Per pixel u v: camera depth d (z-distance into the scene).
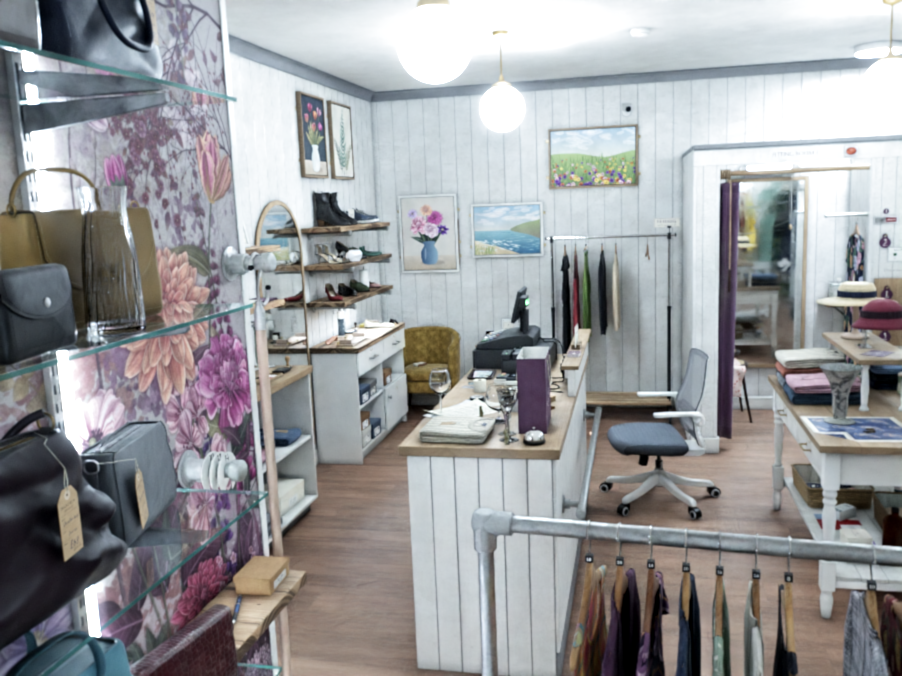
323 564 4.328
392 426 6.855
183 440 1.822
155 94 1.273
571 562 3.778
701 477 5.414
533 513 3.111
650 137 6.877
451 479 3.158
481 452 3.109
